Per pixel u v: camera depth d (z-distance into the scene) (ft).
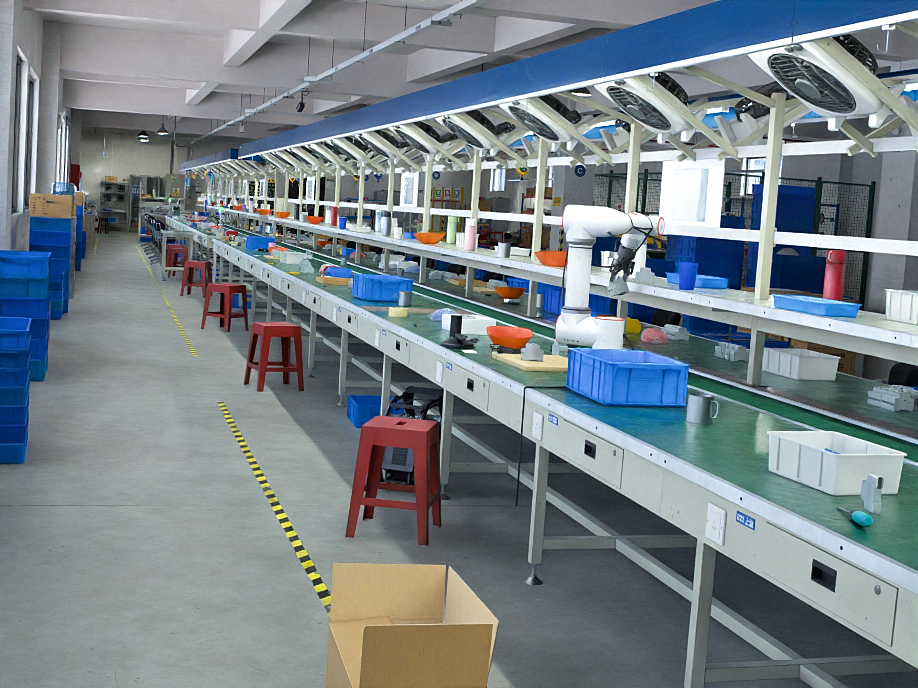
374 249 57.085
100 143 128.172
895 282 37.137
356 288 26.773
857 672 11.565
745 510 9.626
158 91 86.757
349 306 24.802
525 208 121.599
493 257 24.127
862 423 13.244
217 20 45.122
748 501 9.456
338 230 39.960
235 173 73.468
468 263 28.165
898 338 11.766
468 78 20.681
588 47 15.547
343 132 31.395
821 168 71.819
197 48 59.033
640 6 33.931
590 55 15.474
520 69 18.087
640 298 19.142
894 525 8.755
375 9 46.613
